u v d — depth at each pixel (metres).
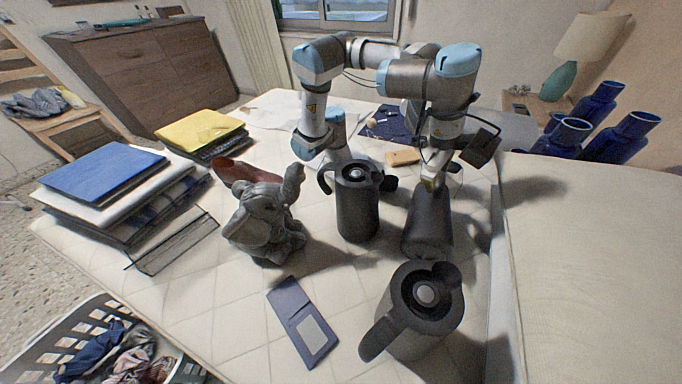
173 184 0.680
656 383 0.194
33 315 1.017
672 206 0.327
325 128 0.597
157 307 0.490
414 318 0.263
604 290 0.254
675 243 0.283
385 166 0.820
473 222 0.625
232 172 0.675
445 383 0.383
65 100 1.569
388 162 0.831
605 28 0.936
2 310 1.037
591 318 0.239
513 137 0.780
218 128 0.861
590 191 0.363
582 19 0.973
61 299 1.065
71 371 0.709
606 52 1.099
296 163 0.413
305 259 0.560
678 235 0.291
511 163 0.477
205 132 0.833
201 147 0.789
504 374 0.321
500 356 0.340
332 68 0.451
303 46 0.400
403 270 0.305
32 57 1.529
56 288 1.105
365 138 0.965
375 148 0.907
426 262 0.313
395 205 0.680
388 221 0.637
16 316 1.016
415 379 0.388
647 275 0.258
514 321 0.359
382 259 0.553
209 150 0.826
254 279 0.527
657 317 0.227
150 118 1.988
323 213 0.667
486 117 0.886
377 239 0.595
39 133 1.426
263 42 2.114
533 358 0.253
